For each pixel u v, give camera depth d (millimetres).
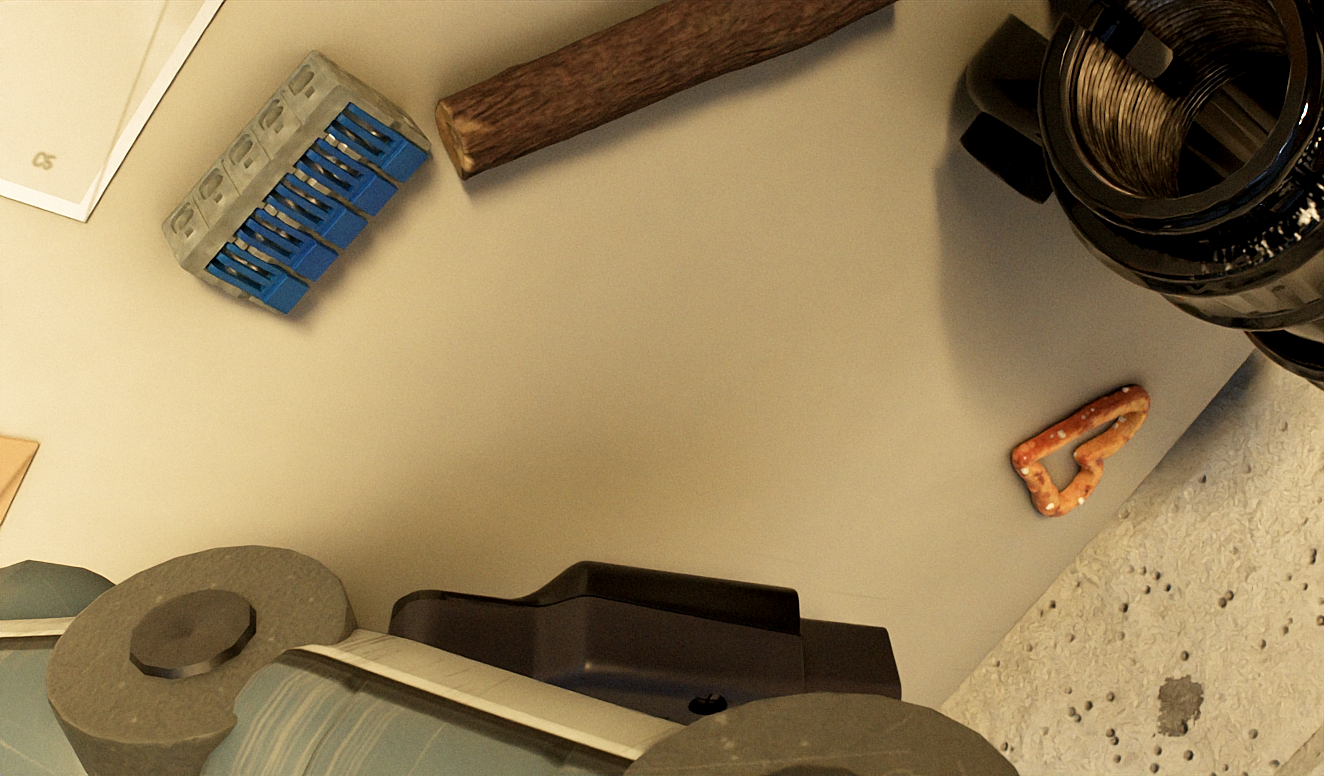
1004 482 356
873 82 246
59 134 177
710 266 254
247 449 228
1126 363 351
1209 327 362
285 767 67
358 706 68
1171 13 222
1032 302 312
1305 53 192
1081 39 218
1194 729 421
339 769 66
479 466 257
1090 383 348
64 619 81
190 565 81
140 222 192
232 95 187
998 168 243
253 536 240
